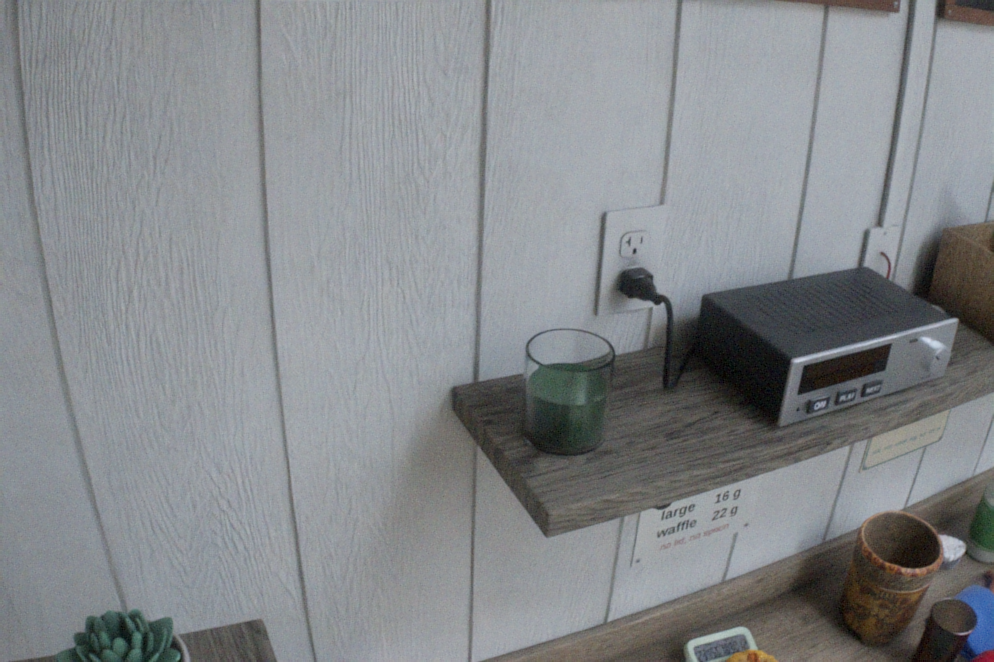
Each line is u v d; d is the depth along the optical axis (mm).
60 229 692
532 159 851
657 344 1018
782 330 888
